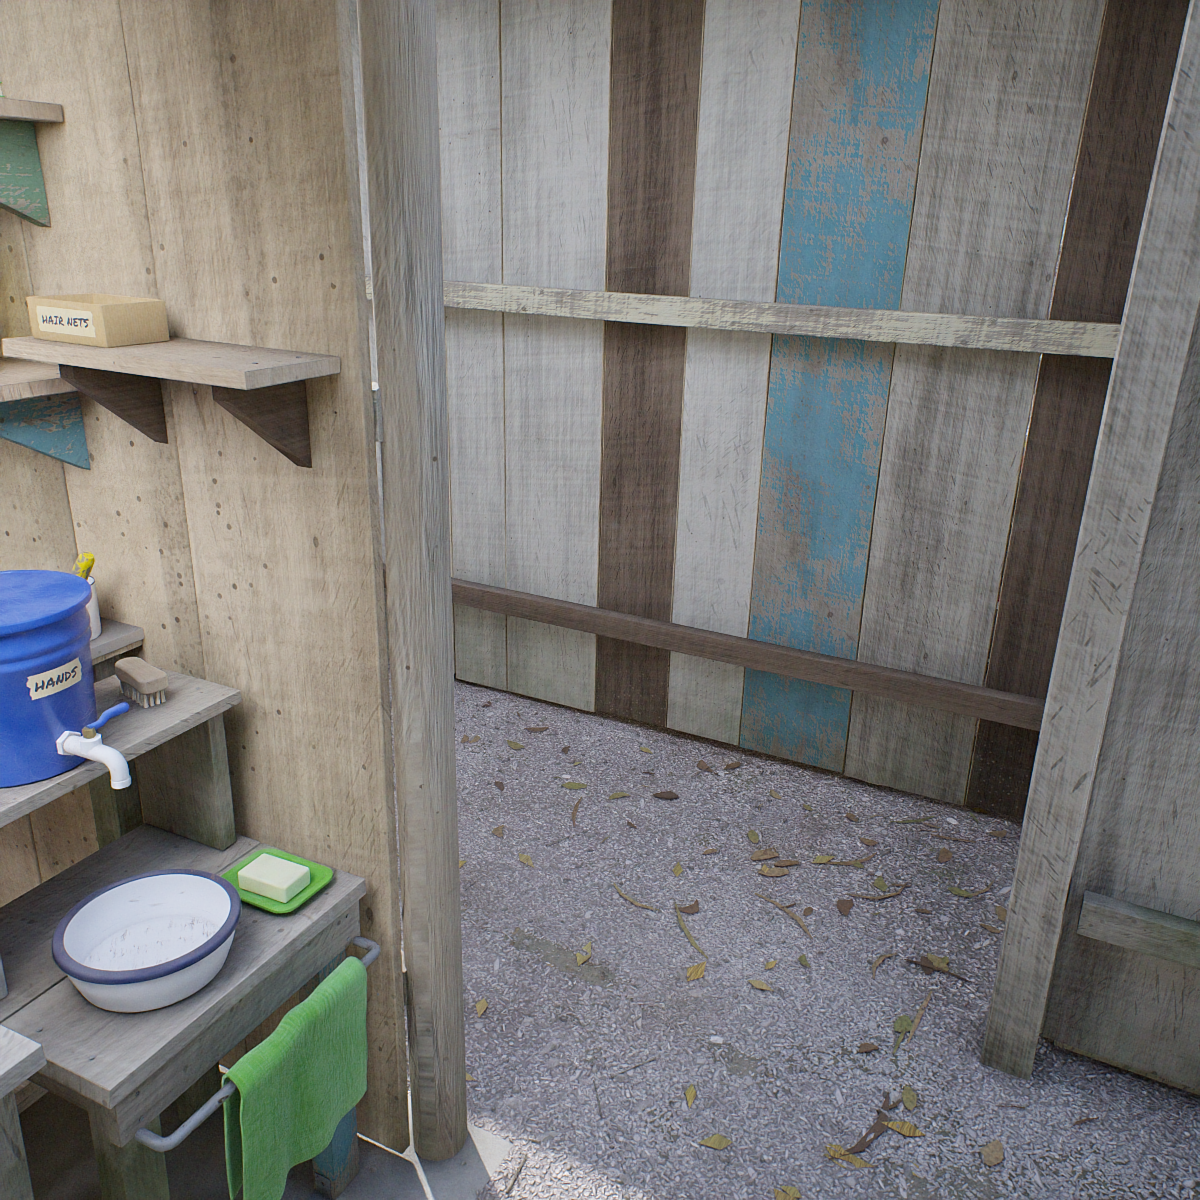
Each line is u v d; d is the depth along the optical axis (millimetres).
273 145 1323
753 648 3049
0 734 1309
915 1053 2127
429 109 1299
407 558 1475
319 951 1578
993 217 2480
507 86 2914
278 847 1744
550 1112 1964
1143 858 1936
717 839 2807
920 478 2736
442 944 1712
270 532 1533
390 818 1619
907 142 2513
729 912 2522
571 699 3461
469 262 3134
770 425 2872
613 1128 1935
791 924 2487
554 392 3139
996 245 2495
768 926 2478
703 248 2807
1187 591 1767
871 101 2522
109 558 1709
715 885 2619
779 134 2635
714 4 2612
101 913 1474
